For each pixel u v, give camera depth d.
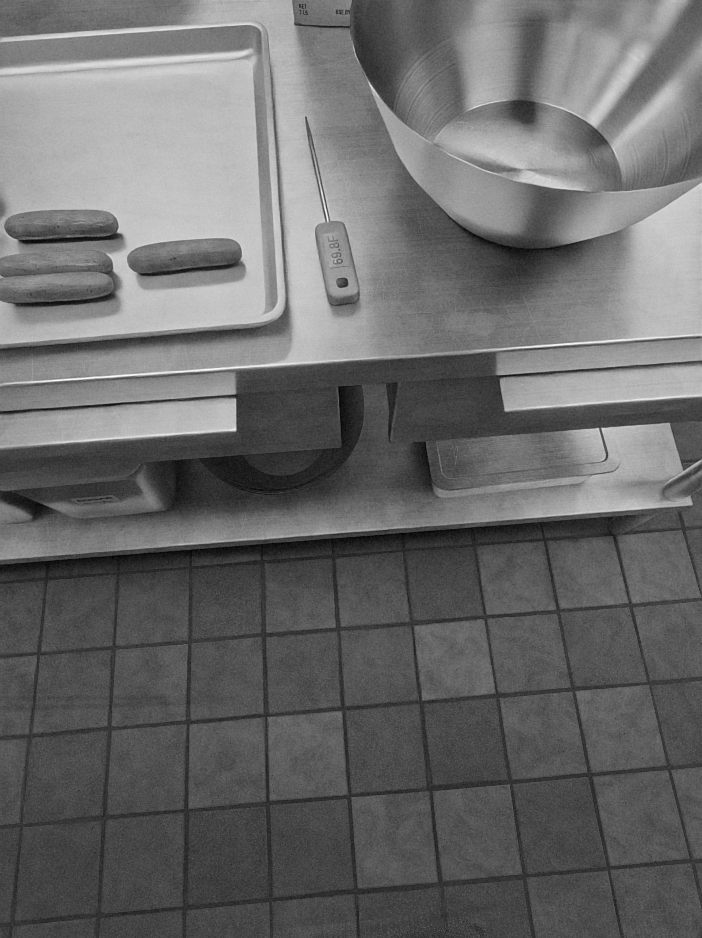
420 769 1.161
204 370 0.447
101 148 0.521
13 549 1.052
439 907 1.083
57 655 1.238
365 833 1.124
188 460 1.109
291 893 1.092
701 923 1.073
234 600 1.277
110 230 0.475
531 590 1.281
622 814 1.133
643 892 1.089
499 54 0.518
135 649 1.243
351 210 0.499
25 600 1.278
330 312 0.464
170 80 0.550
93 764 1.167
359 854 1.113
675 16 0.463
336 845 1.118
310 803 1.143
